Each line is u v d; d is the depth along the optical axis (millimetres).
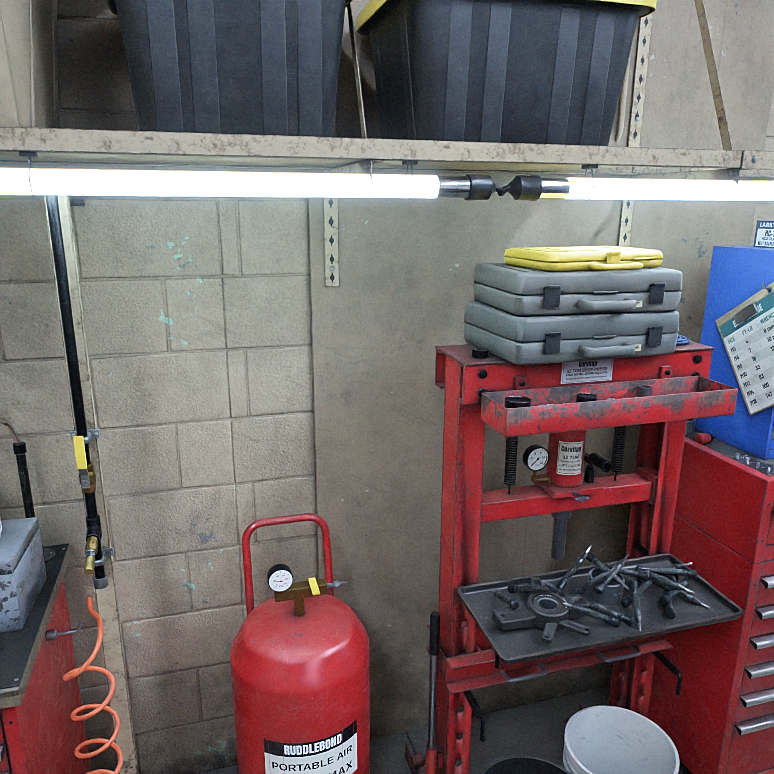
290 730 1535
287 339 1887
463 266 1961
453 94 1404
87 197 1654
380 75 1608
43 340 1709
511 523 2253
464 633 1748
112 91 1607
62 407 1764
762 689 1897
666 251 2143
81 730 1915
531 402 1553
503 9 1371
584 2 1407
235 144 1291
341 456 2012
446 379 1636
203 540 1974
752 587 1763
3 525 1582
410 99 1435
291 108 1330
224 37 1252
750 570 1752
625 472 2332
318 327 1887
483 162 1467
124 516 1889
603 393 1603
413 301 1946
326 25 1293
